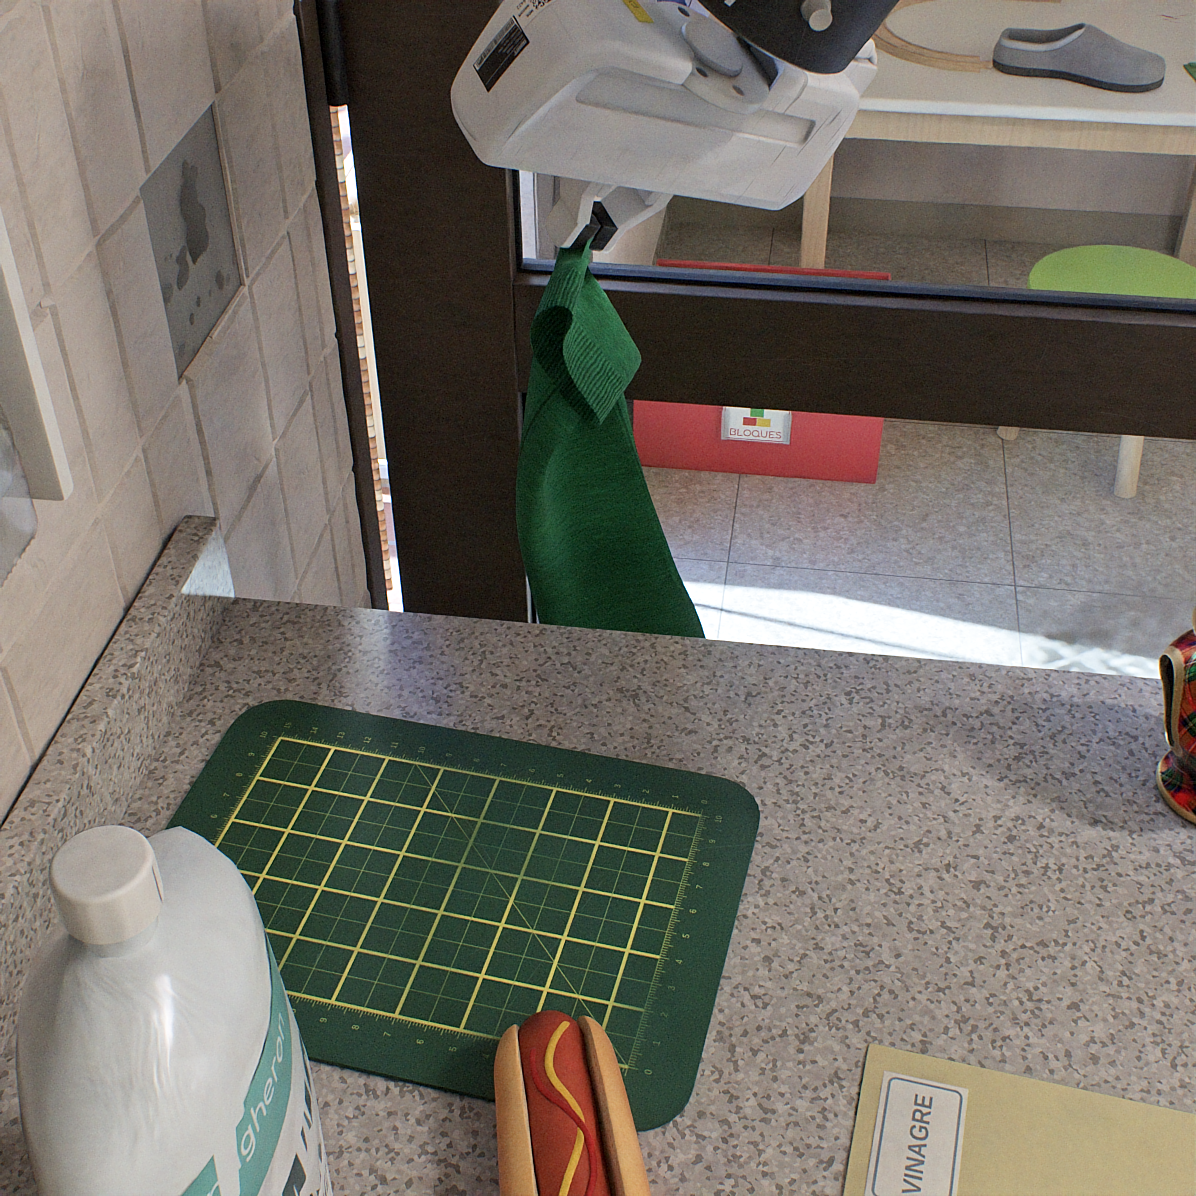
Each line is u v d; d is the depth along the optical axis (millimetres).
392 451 1096
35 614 631
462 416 1070
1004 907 637
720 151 717
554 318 764
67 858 355
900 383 1006
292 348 910
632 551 876
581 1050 556
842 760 702
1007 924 631
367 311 2246
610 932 626
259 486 876
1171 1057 583
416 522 1132
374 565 1120
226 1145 371
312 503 974
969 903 639
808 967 615
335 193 958
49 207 611
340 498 1035
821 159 758
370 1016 596
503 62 633
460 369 1047
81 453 655
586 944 621
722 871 649
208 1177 366
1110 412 998
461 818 673
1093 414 1000
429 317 1025
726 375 1021
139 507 718
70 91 620
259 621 779
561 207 736
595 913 633
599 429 826
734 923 630
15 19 578
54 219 615
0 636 601
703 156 714
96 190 649
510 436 1074
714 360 1015
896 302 978
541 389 788
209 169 779
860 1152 552
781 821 674
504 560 1142
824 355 1002
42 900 609
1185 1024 594
